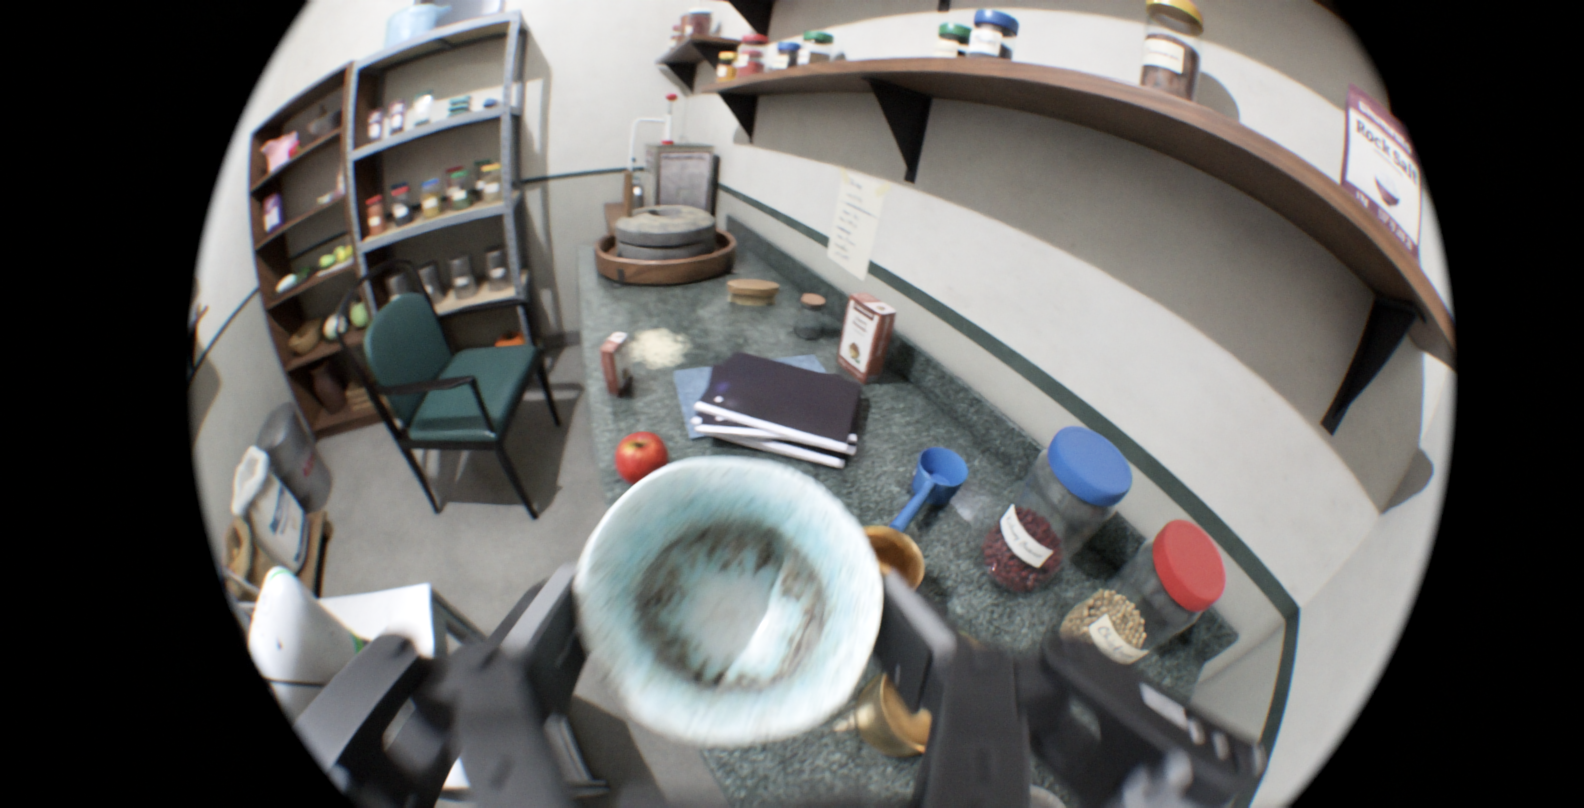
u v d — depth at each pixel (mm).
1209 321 305
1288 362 216
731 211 1399
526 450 1435
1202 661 273
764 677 98
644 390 618
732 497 107
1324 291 156
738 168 1285
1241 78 162
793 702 69
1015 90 338
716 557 124
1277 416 233
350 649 132
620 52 1380
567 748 521
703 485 104
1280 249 201
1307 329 187
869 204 773
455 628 378
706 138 1524
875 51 637
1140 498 409
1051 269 484
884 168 713
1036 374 539
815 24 759
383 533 824
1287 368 217
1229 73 173
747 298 923
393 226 1010
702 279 1011
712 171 1512
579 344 2159
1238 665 211
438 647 292
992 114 487
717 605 121
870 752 247
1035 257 501
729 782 207
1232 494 288
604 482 454
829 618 92
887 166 705
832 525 101
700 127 1574
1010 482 568
